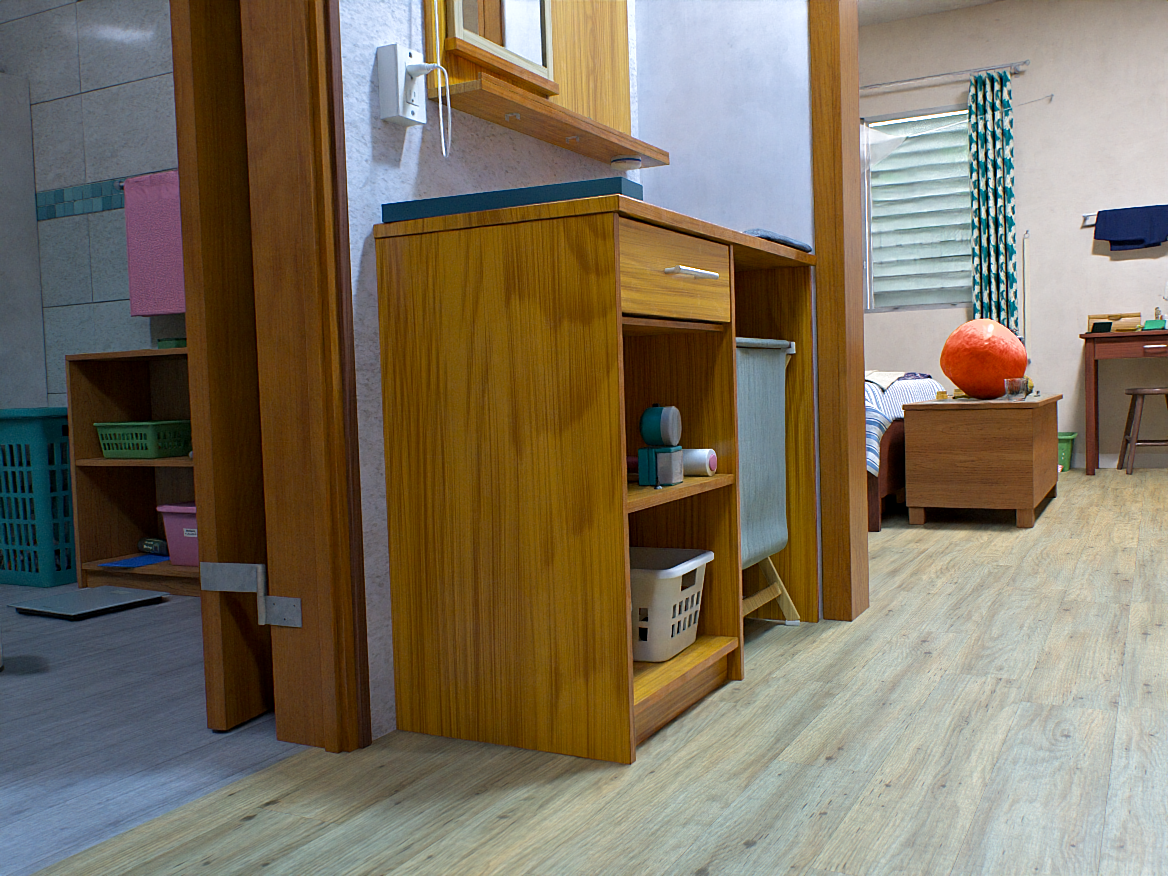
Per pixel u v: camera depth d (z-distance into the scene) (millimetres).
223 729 1858
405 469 1811
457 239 1735
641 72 2721
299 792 1580
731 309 2046
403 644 1836
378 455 1818
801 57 2531
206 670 1863
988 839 1345
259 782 1625
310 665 1771
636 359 2143
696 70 2653
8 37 3803
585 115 2444
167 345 3141
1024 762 1603
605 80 2534
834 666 2163
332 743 1744
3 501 3582
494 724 1759
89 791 1612
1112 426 6109
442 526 1783
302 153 1698
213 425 1836
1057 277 6194
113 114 3580
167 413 3534
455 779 1611
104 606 2902
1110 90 6011
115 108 3574
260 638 1947
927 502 4082
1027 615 2551
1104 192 6056
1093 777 1536
